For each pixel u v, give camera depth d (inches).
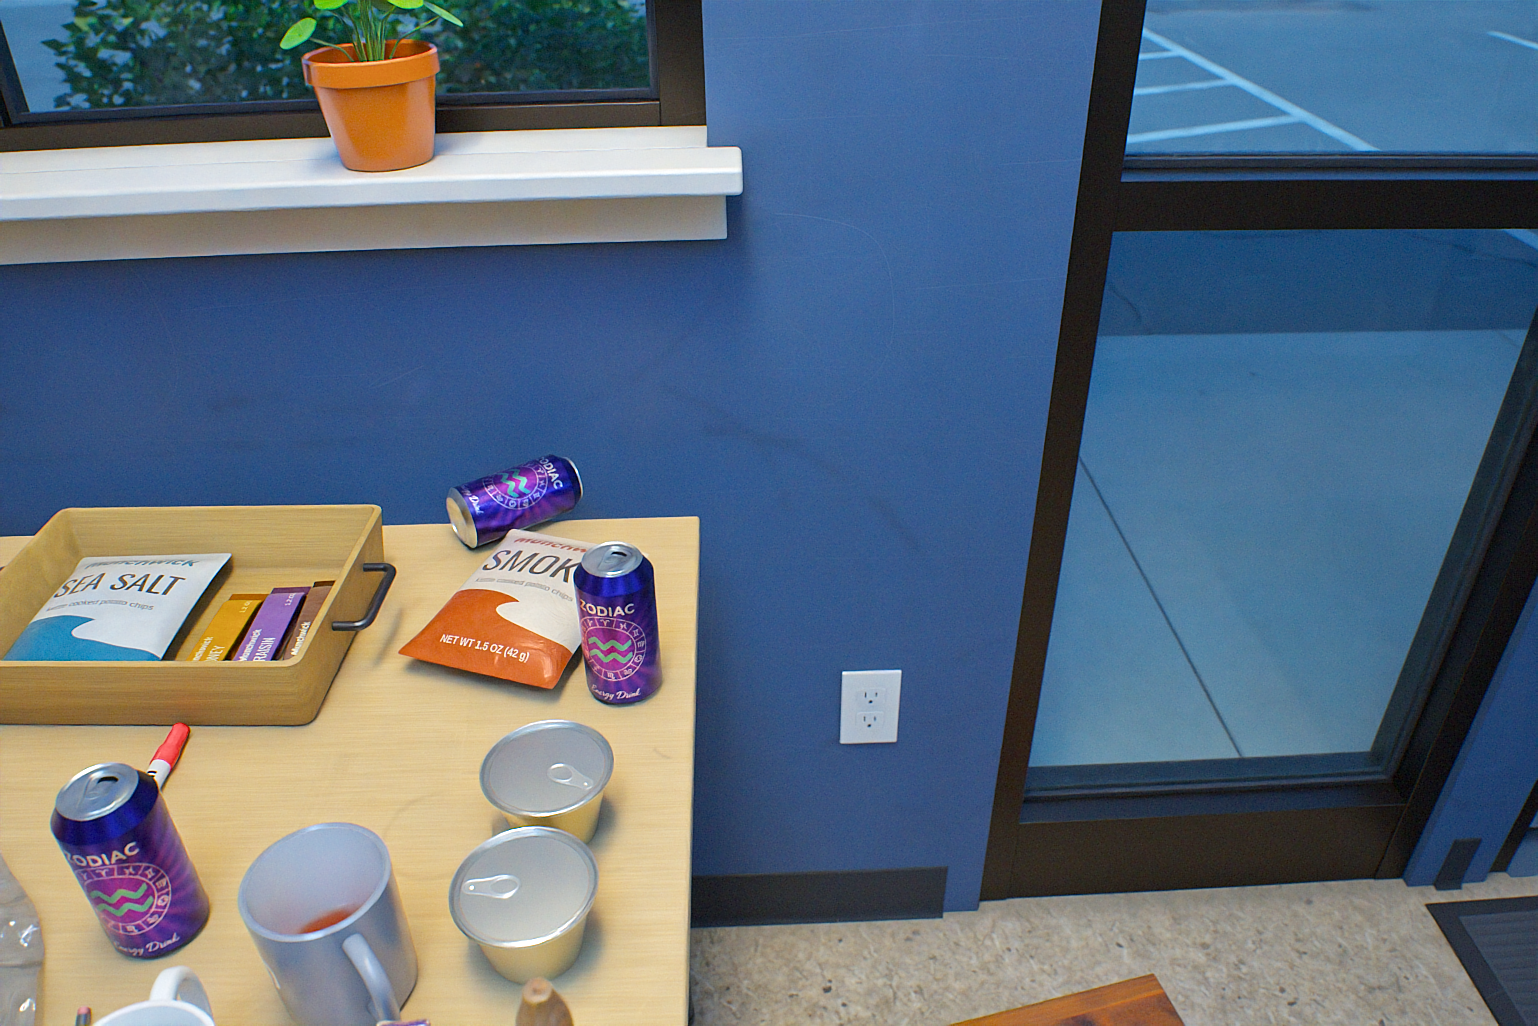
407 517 46.54
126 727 33.06
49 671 31.49
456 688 34.48
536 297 41.52
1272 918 60.85
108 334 41.63
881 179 39.58
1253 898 62.02
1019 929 60.68
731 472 45.91
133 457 44.53
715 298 41.80
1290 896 62.06
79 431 43.80
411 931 26.92
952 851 59.00
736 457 45.54
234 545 39.04
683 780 31.12
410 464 45.18
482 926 24.43
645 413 44.31
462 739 32.58
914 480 46.42
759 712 53.12
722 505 46.76
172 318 41.40
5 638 35.00
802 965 58.99
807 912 61.07
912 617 50.33
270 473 45.17
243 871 28.47
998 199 40.11
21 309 40.94
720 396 44.02
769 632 50.51
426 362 42.78
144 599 35.62
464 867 25.85
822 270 41.35
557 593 35.93
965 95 38.09
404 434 44.43
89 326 41.42
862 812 57.11
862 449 45.54
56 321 41.26
